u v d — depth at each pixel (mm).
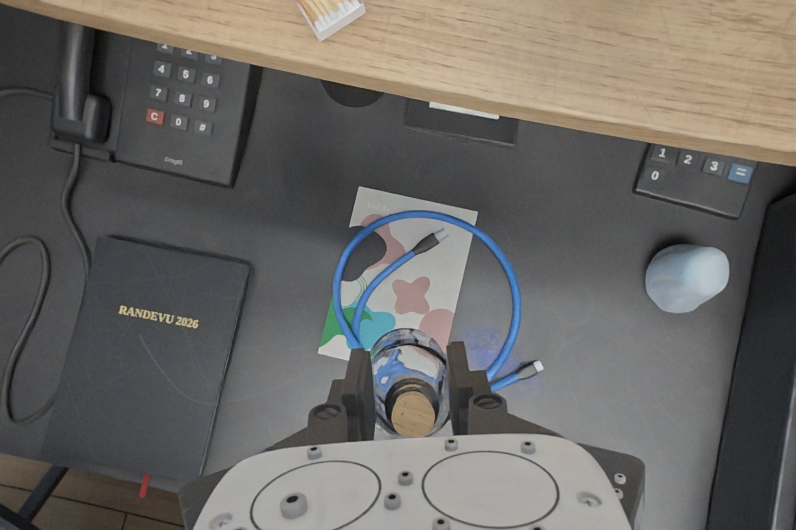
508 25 412
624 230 632
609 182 638
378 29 419
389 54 416
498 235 640
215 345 624
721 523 568
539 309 629
